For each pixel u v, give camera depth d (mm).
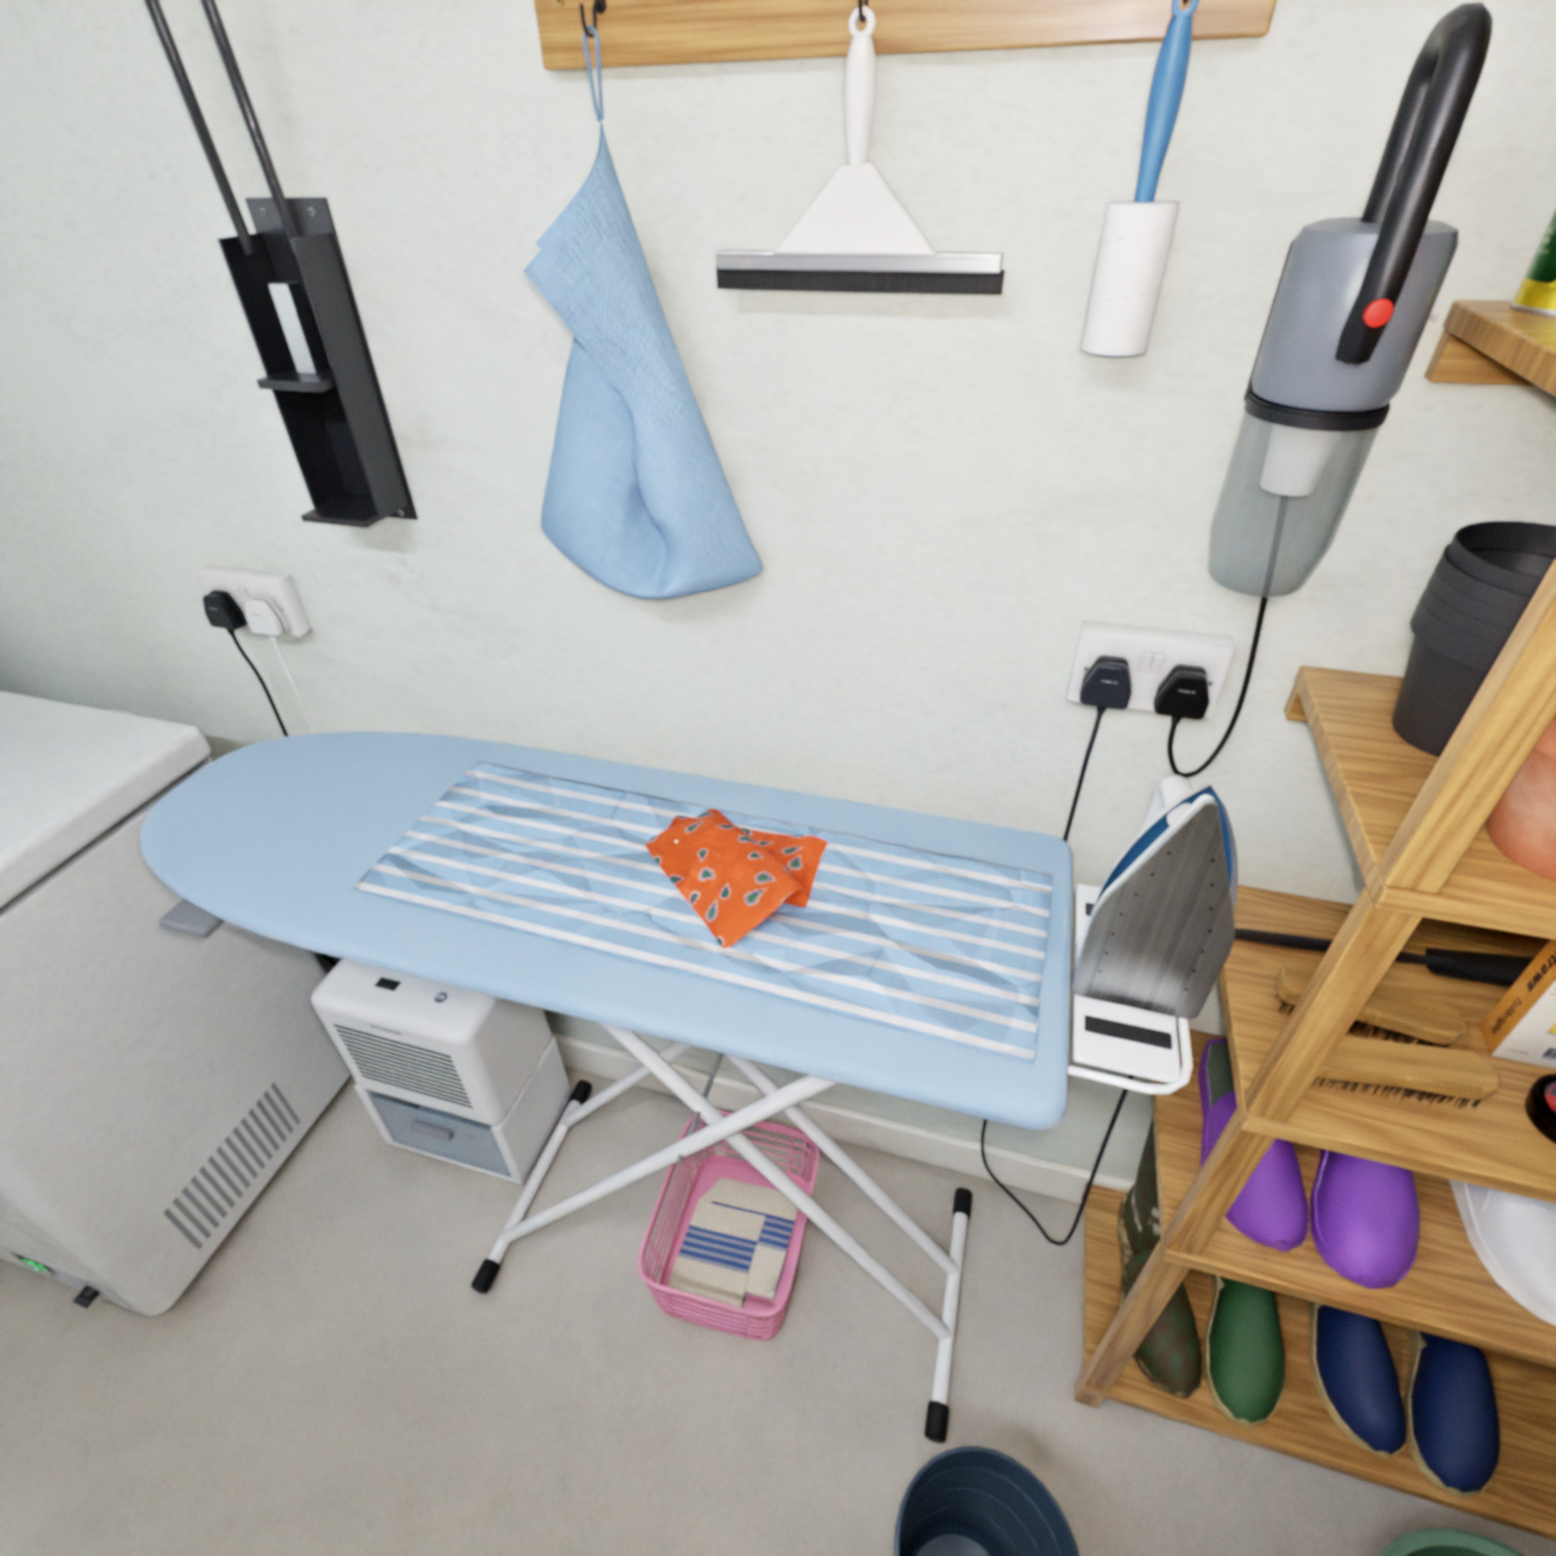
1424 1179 1016
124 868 1185
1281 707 879
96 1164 1217
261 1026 1471
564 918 889
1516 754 521
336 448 1018
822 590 950
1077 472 800
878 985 811
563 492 876
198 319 972
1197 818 637
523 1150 1533
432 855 971
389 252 862
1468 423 692
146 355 1022
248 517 1129
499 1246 1454
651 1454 1243
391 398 961
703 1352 1345
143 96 840
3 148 915
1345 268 569
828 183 678
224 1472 1237
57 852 1095
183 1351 1362
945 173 692
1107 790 999
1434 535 746
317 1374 1333
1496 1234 930
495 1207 1533
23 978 1079
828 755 1088
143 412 1075
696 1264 1433
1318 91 603
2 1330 1392
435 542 1065
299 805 1057
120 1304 1376
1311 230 585
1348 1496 1187
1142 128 641
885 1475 1217
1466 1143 761
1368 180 623
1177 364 725
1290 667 851
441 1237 1494
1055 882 921
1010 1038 761
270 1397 1310
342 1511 1199
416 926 891
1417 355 675
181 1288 1397
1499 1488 1129
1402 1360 1246
